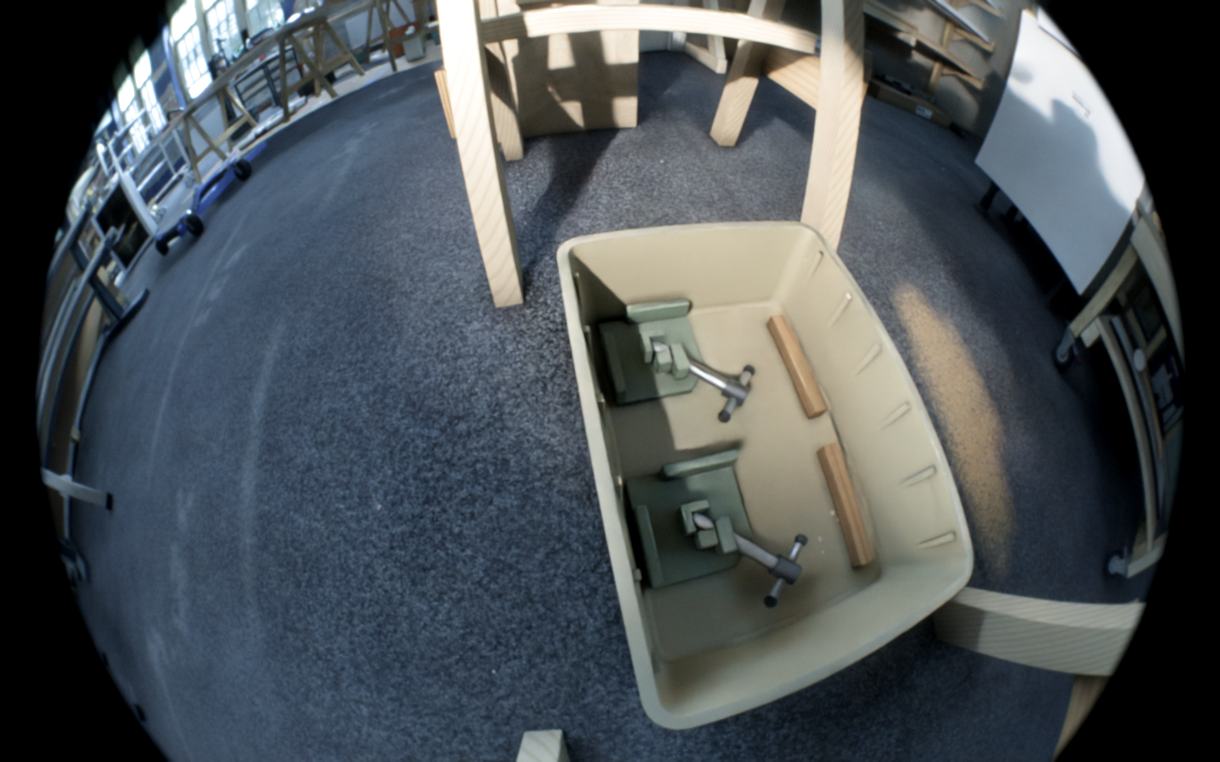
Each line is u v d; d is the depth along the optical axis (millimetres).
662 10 321
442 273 539
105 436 379
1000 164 545
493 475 393
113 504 288
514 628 318
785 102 961
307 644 282
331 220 658
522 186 648
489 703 277
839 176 414
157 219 1383
